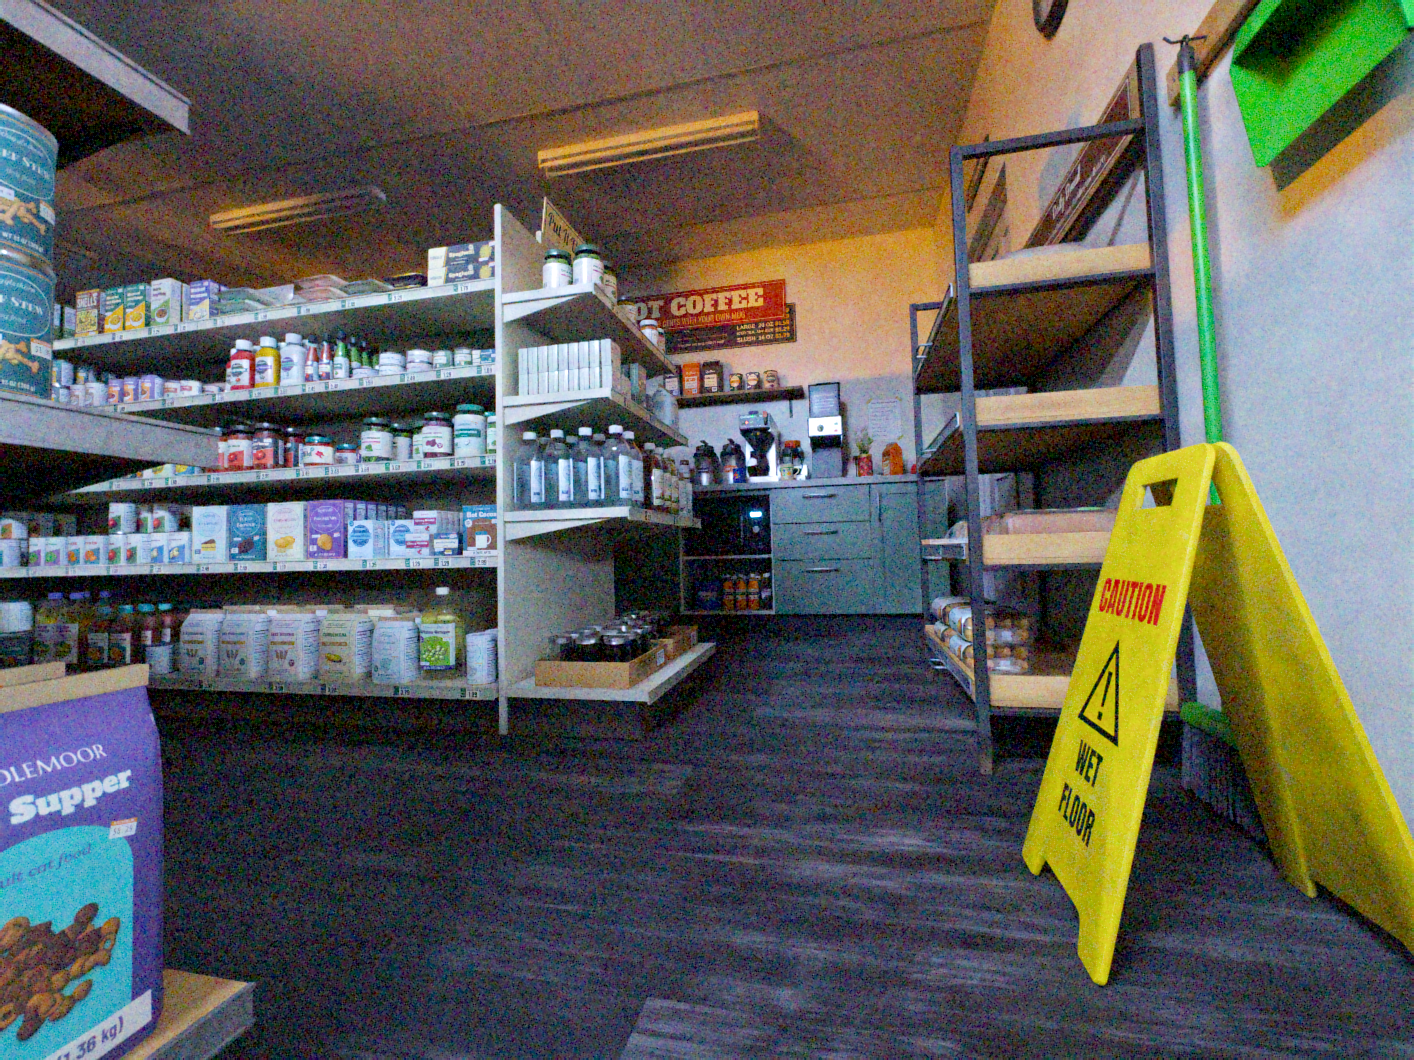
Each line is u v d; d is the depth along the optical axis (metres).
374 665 1.800
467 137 3.194
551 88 2.873
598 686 1.647
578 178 3.572
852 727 1.662
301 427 2.369
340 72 2.741
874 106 3.047
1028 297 1.413
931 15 2.527
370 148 3.254
